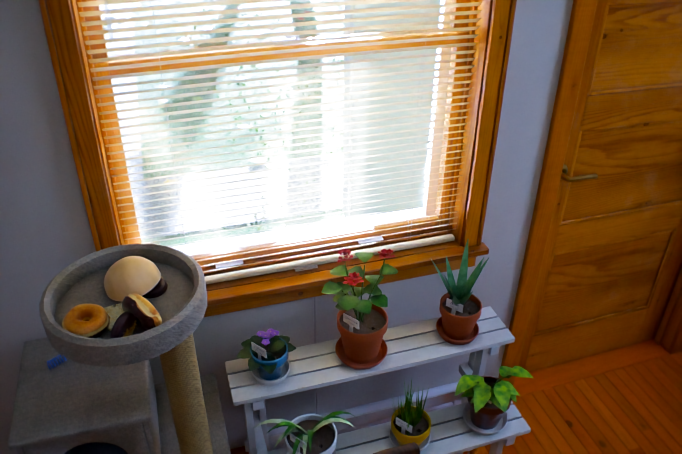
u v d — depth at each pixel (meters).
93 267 1.415
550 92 1.756
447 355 1.803
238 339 1.887
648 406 2.414
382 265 1.706
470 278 1.820
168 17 1.386
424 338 1.858
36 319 1.641
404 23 1.547
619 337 2.636
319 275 1.822
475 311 1.823
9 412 1.775
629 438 2.284
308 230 1.809
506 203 1.924
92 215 1.516
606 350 2.657
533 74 1.708
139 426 1.422
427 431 1.736
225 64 1.473
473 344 1.836
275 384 1.700
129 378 1.500
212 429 1.687
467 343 1.838
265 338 1.677
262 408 1.689
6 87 1.320
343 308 1.648
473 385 1.711
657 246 2.408
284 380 1.713
